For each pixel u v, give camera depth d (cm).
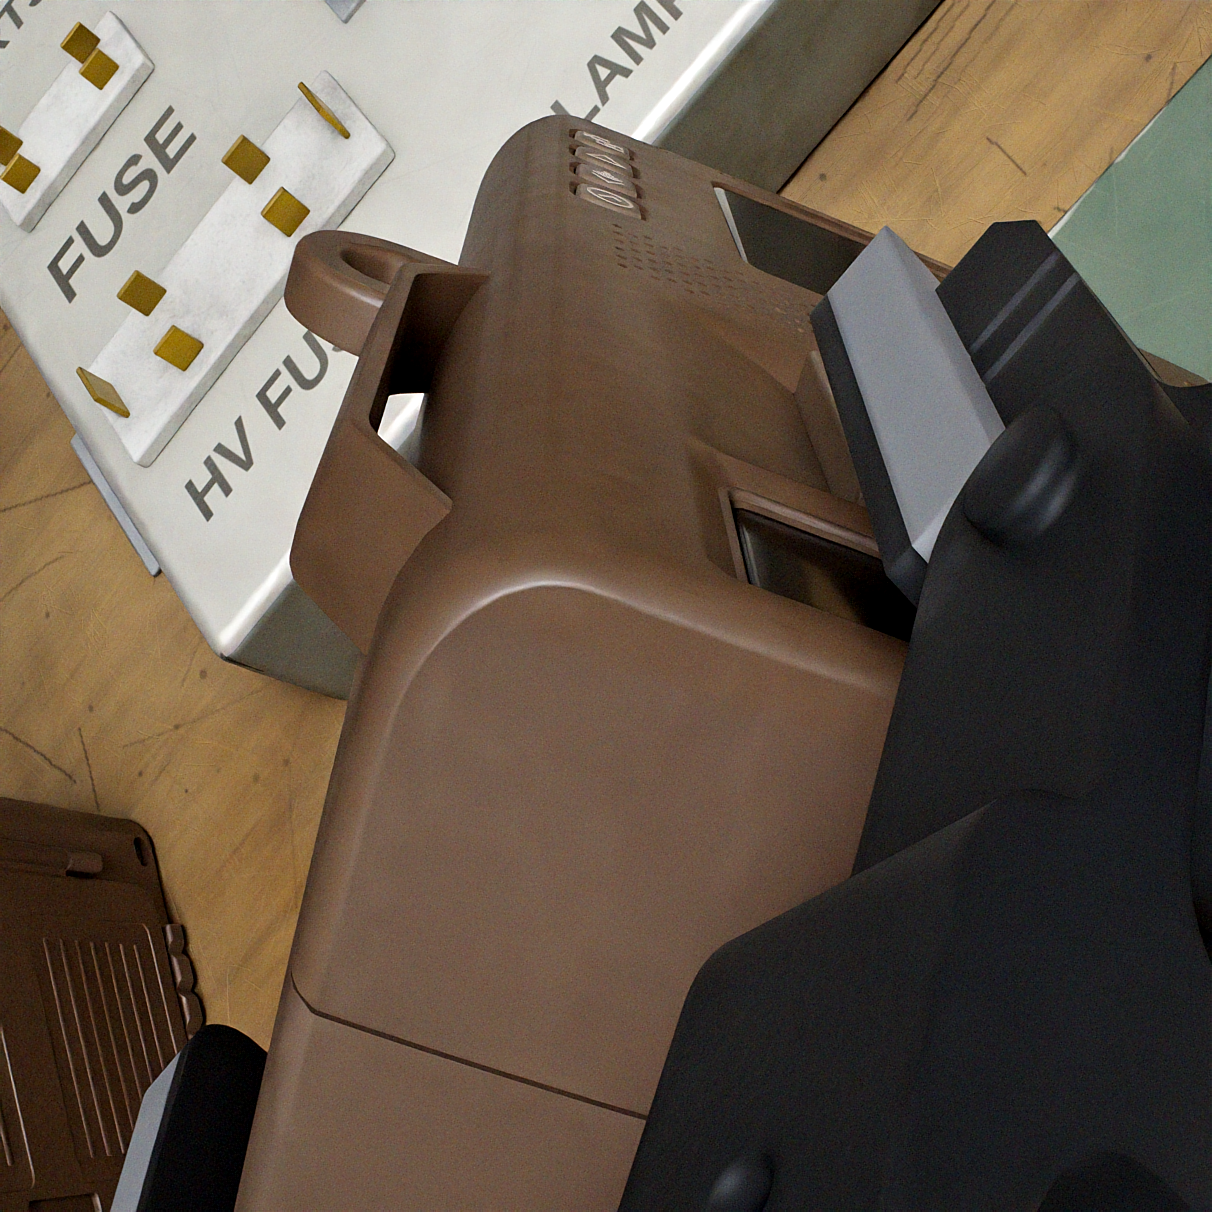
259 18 34.5
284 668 34.2
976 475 6.9
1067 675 5.8
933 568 7.1
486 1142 9.6
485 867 9.1
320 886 9.3
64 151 35.0
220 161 34.2
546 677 8.8
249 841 37.9
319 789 37.5
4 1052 30.4
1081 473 6.5
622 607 8.7
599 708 8.8
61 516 40.9
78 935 34.0
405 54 33.1
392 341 11.9
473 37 32.6
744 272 16.1
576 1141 9.6
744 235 18.1
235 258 33.0
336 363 32.5
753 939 5.4
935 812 6.0
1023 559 6.5
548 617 8.7
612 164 18.6
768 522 10.7
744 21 30.9
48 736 40.1
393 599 9.4
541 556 8.7
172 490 33.3
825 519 10.9
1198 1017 5.1
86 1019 33.3
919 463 8.1
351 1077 9.5
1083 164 34.0
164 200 34.5
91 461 40.5
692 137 32.0
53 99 35.3
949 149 35.0
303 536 10.4
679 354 12.7
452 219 32.2
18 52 36.6
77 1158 31.3
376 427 12.4
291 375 32.8
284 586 32.4
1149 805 5.4
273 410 32.8
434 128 32.6
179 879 38.3
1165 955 5.1
